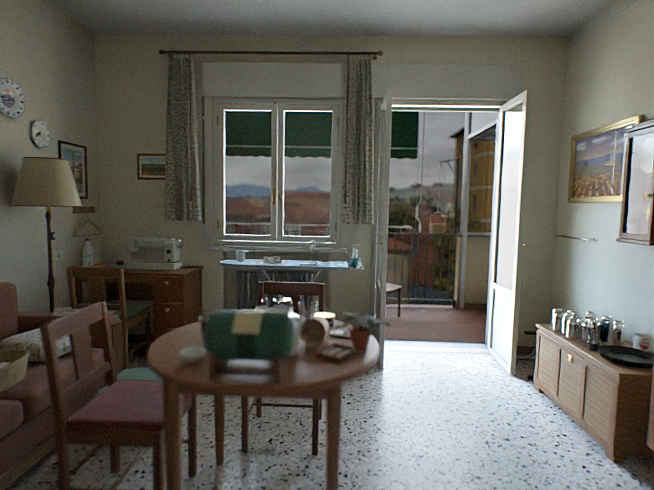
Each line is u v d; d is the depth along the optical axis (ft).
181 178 12.590
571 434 8.367
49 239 9.814
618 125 9.701
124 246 13.186
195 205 12.724
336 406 4.957
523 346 12.944
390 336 14.550
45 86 10.631
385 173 10.954
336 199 12.855
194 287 12.405
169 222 13.066
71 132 11.683
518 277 11.054
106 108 12.837
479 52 12.284
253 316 4.743
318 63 12.373
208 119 12.748
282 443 7.856
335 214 12.888
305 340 5.911
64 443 5.539
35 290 10.441
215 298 13.218
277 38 12.467
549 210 12.595
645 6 9.007
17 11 9.676
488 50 12.270
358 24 11.656
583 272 11.097
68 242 11.659
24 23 9.893
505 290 11.732
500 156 12.377
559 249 12.348
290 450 7.635
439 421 8.781
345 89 12.407
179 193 12.559
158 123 12.816
